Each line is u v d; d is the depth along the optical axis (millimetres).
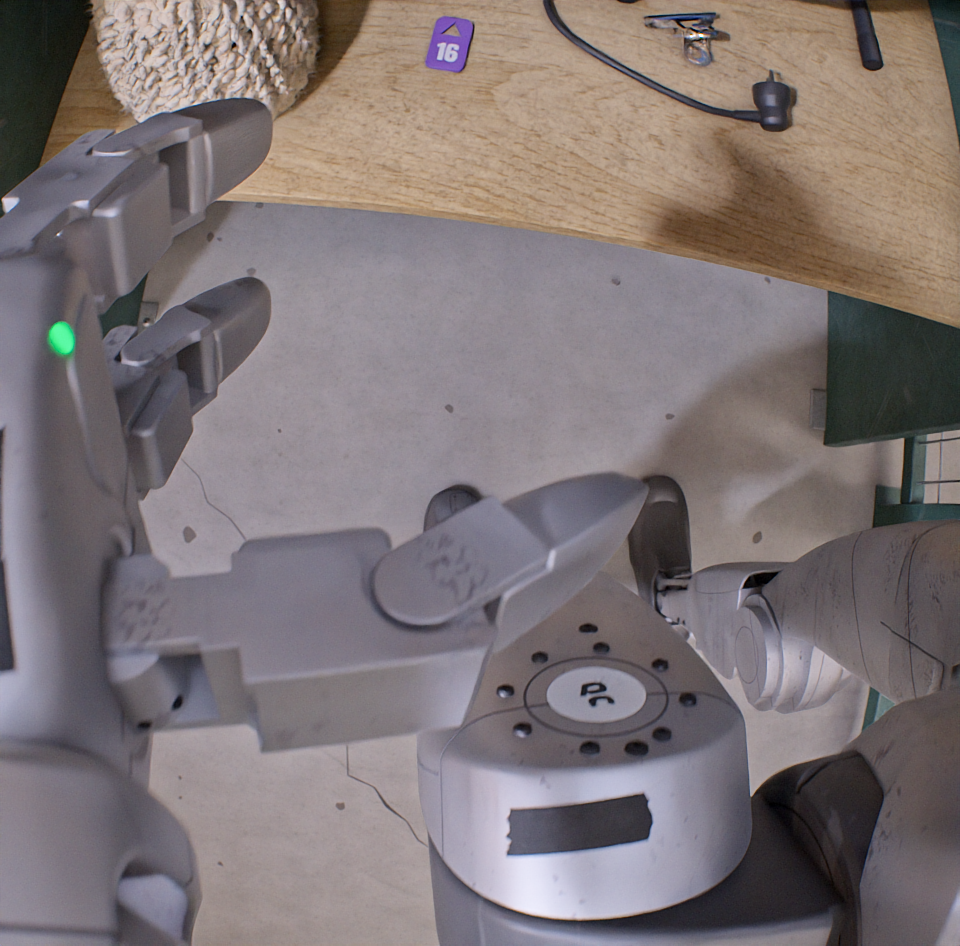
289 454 856
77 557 89
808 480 887
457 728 189
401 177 552
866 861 134
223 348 197
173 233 159
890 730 173
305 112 551
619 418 877
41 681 77
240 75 471
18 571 80
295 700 101
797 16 579
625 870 154
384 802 846
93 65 543
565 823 158
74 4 505
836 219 571
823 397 888
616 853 155
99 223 123
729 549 878
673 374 882
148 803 77
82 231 125
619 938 147
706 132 567
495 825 165
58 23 491
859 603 369
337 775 845
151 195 134
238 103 164
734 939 141
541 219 556
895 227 574
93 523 96
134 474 174
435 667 103
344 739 115
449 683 108
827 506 887
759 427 886
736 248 564
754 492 882
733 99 570
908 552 324
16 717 74
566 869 155
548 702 189
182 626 98
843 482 889
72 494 92
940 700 173
